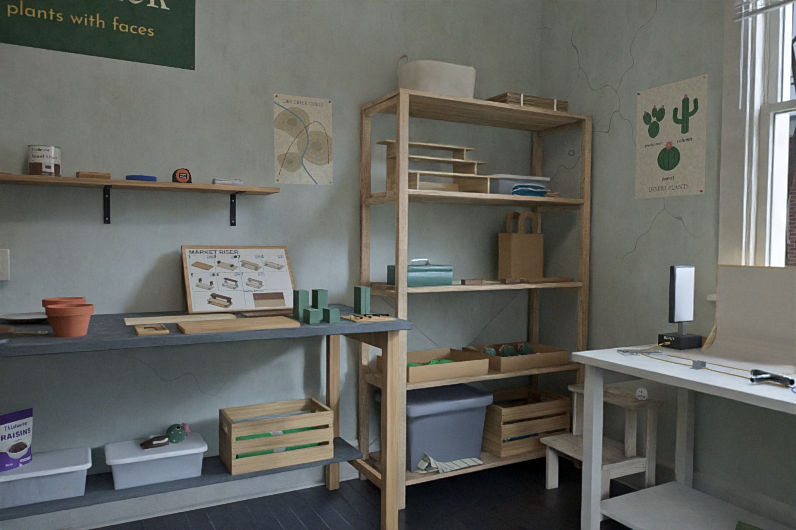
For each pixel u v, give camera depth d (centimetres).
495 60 327.2
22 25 224.6
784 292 213.3
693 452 260.0
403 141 254.0
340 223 288.6
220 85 259.6
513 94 287.7
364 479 293.1
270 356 275.1
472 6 318.8
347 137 288.4
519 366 293.0
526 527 245.1
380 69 295.1
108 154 240.3
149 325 200.8
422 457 272.7
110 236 241.9
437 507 263.2
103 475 231.2
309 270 282.2
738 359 215.5
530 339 341.4
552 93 334.0
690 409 251.6
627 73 288.4
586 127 302.5
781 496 227.2
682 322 242.9
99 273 240.6
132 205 245.3
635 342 286.5
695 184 257.5
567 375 326.7
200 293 241.0
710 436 252.8
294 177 276.8
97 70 237.2
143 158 246.5
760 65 235.7
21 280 228.1
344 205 289.1
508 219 322.1
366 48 291.1
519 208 339.2
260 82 267.7
